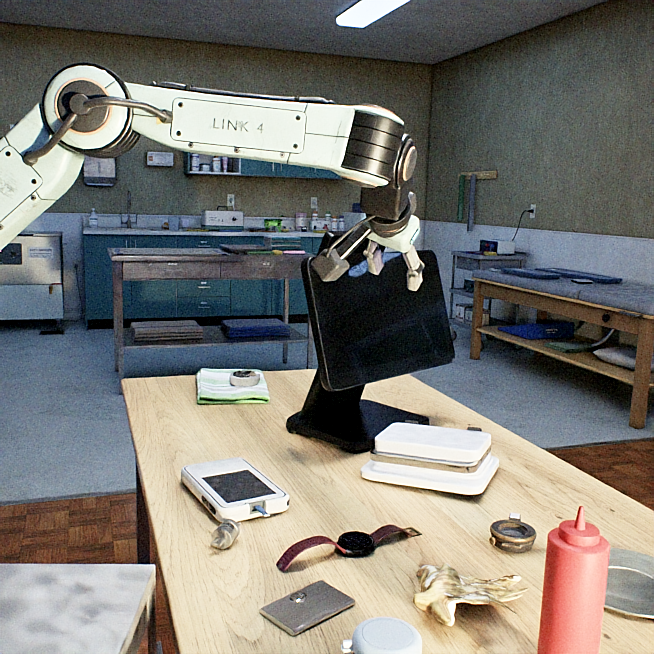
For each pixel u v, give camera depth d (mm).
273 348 5858
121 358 4347
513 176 6288
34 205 555
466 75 7001
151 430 1422
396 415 1494
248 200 7264
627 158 4973
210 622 788
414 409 1619
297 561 926
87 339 6000
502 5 5309
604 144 5187
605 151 5179
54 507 2791
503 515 1080
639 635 787
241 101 552
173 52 6793
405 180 630
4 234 562
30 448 3422
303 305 6993
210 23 6125
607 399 4598
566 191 5607
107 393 4400
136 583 796
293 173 7032
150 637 818
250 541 976
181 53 6818
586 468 3373
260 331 4768
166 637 1992
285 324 4871
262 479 1125
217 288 6690
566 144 5592
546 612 675
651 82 4746
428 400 1696
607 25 5124
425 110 7715
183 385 1766
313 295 1250
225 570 898
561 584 657
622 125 5010
